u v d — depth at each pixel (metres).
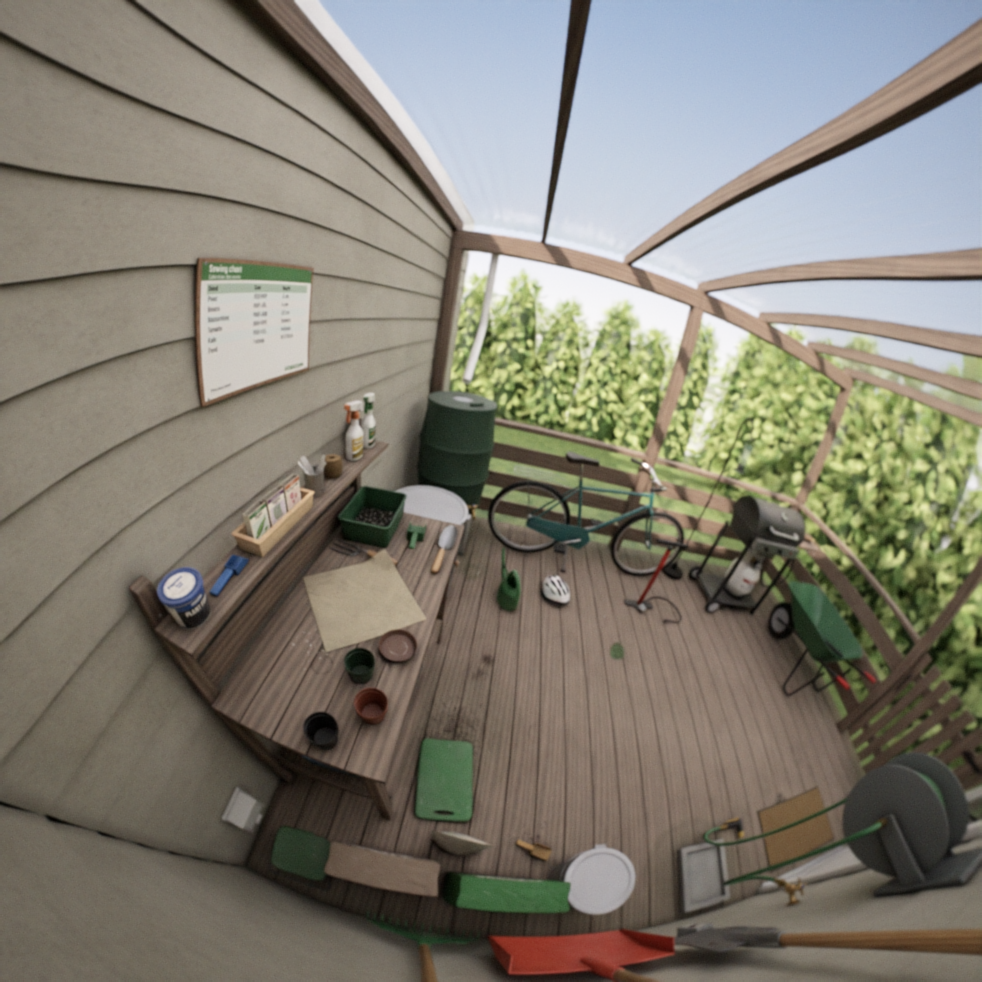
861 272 0.570
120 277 0.270
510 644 2.006
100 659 0.330
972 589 0.553
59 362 0.211
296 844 0.705
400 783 1.181
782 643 2.168
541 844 0.997
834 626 1.727
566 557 2.881
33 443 0.195
